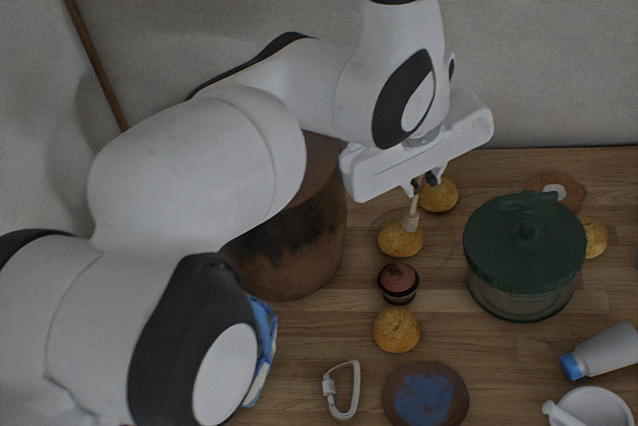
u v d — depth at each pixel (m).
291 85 0.809
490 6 1.232
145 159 0.517
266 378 1.209
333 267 1.282
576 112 1.383
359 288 1.295
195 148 0.535
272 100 0.624
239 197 0.558
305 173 1.110
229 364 0.491
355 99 0.778
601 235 1.266
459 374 1.175
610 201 1.348
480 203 1.379
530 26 1.254
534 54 1.295
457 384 1.150
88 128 1.366
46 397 0.500
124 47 1.358
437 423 1.119
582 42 1.269
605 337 1.123
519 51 1.293
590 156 1.418
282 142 0.599
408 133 0.809
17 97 1.141
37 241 0.551
